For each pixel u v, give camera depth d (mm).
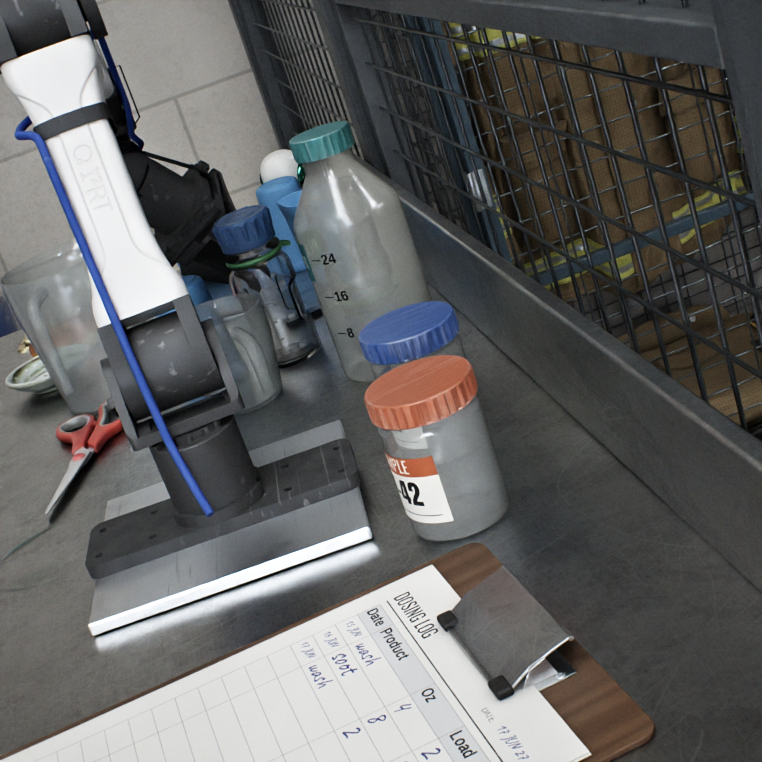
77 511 1038
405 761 618
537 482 844
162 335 878
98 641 830
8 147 2332
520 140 2265
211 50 2366
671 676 622
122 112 1148
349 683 693
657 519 757
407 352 876
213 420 883
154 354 873
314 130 1061
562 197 874
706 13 557
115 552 897
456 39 985
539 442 896
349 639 733
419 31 1092
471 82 2265
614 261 832
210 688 730
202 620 814
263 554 849
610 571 722
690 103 2312
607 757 580
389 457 802
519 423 933
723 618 651
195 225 1215
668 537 736
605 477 822
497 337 1062
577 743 592
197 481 881
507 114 926
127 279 876
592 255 2028
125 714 732
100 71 908
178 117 2388
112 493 1049
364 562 818
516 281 936
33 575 952
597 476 826
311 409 1082
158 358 873
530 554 766
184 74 2367
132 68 2343
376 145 1441
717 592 673
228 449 886
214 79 2383
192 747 682
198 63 2367
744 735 569
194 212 1216
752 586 668
